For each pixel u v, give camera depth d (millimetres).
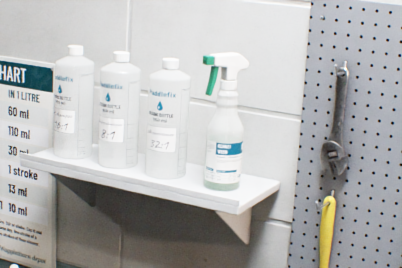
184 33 1766
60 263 2059
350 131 1608
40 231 2056
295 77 1666
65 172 1734
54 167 1746
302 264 1713
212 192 1629
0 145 2063
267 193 1671
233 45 1717
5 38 2000
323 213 1644
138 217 1916
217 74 1590
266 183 1703
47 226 2042
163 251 1902
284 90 1683
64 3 1897
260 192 1645
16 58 1987
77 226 2007
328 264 1685
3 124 2045
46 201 2027
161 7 1779
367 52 1561
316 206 1573
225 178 1627
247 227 1764
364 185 1616
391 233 1608
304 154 1663
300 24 1639
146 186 1646
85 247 2009
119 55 1710
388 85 1554
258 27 1683
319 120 1634
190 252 1868
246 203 1585
